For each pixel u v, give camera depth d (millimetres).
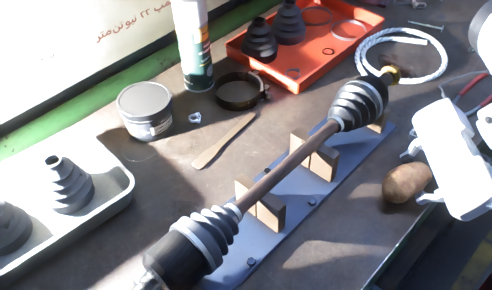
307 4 1207
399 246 859
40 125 851
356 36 1099
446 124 726
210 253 589
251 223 723
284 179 785
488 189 637
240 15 1127
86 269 685
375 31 1093
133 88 866
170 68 1033
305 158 734
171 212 754
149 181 802
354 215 741
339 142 844
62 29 766
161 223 739
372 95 783
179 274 567
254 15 1169
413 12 1177
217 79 960
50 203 737
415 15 1167
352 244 704
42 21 733
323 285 658
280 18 1053
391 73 868
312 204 741
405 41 1077
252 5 1143
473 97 938
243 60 1020
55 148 824
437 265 1631
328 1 1186
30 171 809
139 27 886
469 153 671
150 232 728
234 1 1109
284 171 704
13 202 723
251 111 924
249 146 856
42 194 734
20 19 705
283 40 1070
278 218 680
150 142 869
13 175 791
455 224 1749
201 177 805
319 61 1031
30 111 839
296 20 1049
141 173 815
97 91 912
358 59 1021
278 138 869
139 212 756
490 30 602
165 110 830
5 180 784
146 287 569
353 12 1149
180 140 871
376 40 1074
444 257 1652
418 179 731
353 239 710
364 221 733
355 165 803
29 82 770
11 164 780
